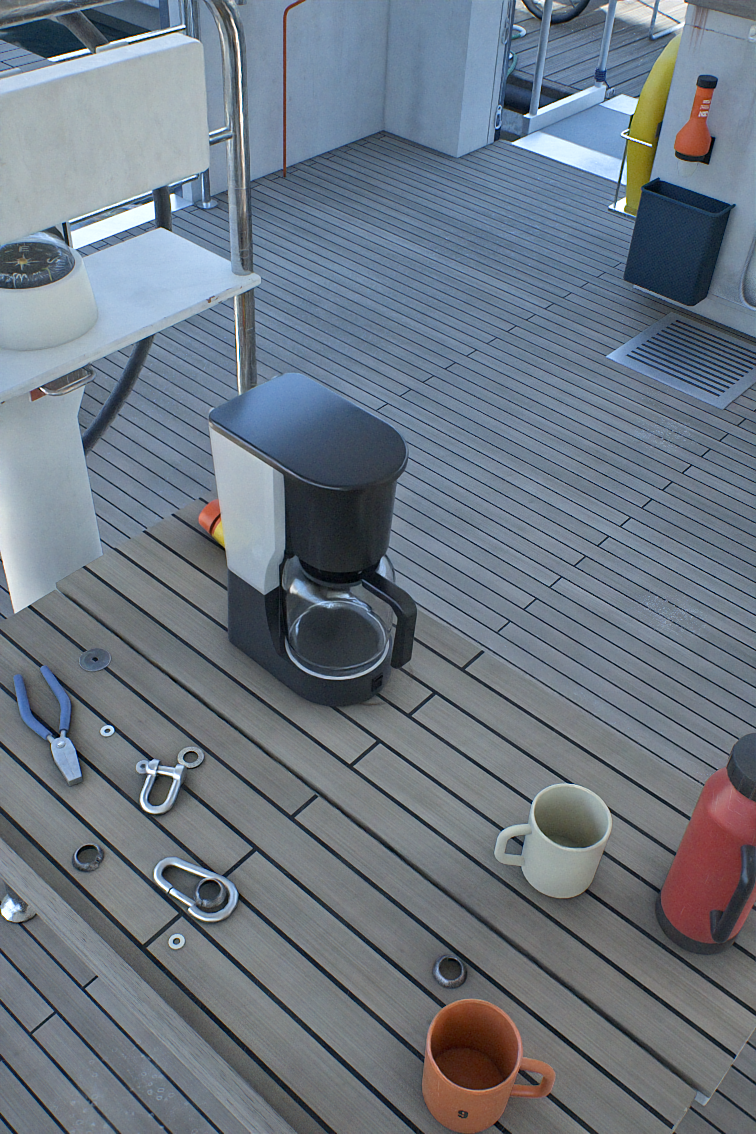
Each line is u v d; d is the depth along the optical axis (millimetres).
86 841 1168
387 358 3301
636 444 3028
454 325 3464
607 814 1108
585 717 1322
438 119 4429
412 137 4562
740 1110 1713
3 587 2502
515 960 1086
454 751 1275
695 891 1044
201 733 1279
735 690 2367
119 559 1494
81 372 1505
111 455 2886
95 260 1575
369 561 1185
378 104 4547
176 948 1081
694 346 3425
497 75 4405
